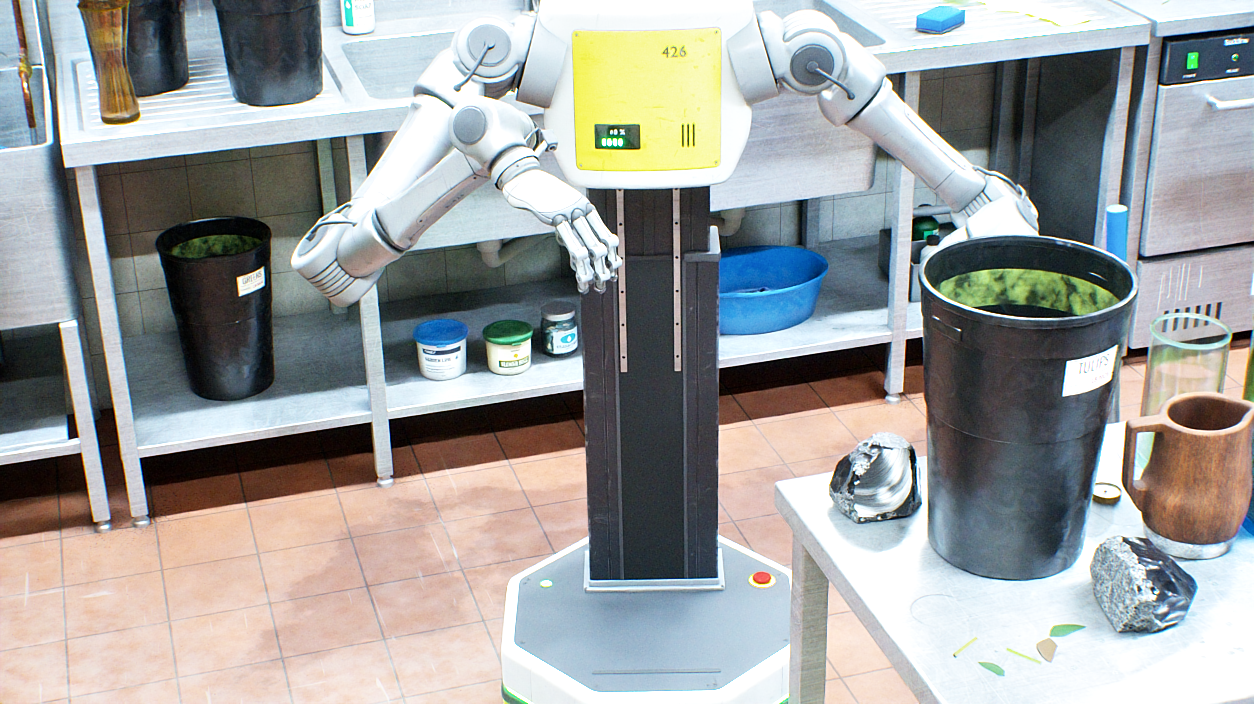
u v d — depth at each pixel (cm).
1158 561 208.2
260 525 401.0
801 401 448.4
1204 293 457.2
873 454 229.6
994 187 275.7
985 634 210.6
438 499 409.6
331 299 256.8
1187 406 224.9
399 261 457.7
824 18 270.6
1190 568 222.1
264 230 409.8
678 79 266.8
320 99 380.6
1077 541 221.4
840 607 368.4
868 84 269.2
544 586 330.1
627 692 301.9
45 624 368.3
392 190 258.2
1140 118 431.5
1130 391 449.9
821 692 253.2
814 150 412.1
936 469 220.3
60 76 395.6
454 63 264.7
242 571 384.5
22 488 417.5
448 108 262.8
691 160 272.6
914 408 444.0
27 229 367.4
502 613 368.8
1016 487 213.5
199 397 413.6
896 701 340.5
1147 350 470.0
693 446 316.2
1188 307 457.5
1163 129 431.9
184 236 412.4
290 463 425.5
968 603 216.3
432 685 347.6
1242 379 454.5
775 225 484.8
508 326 422.6
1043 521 216.1
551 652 312.2
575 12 263.5
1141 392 449.3
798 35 265.8
